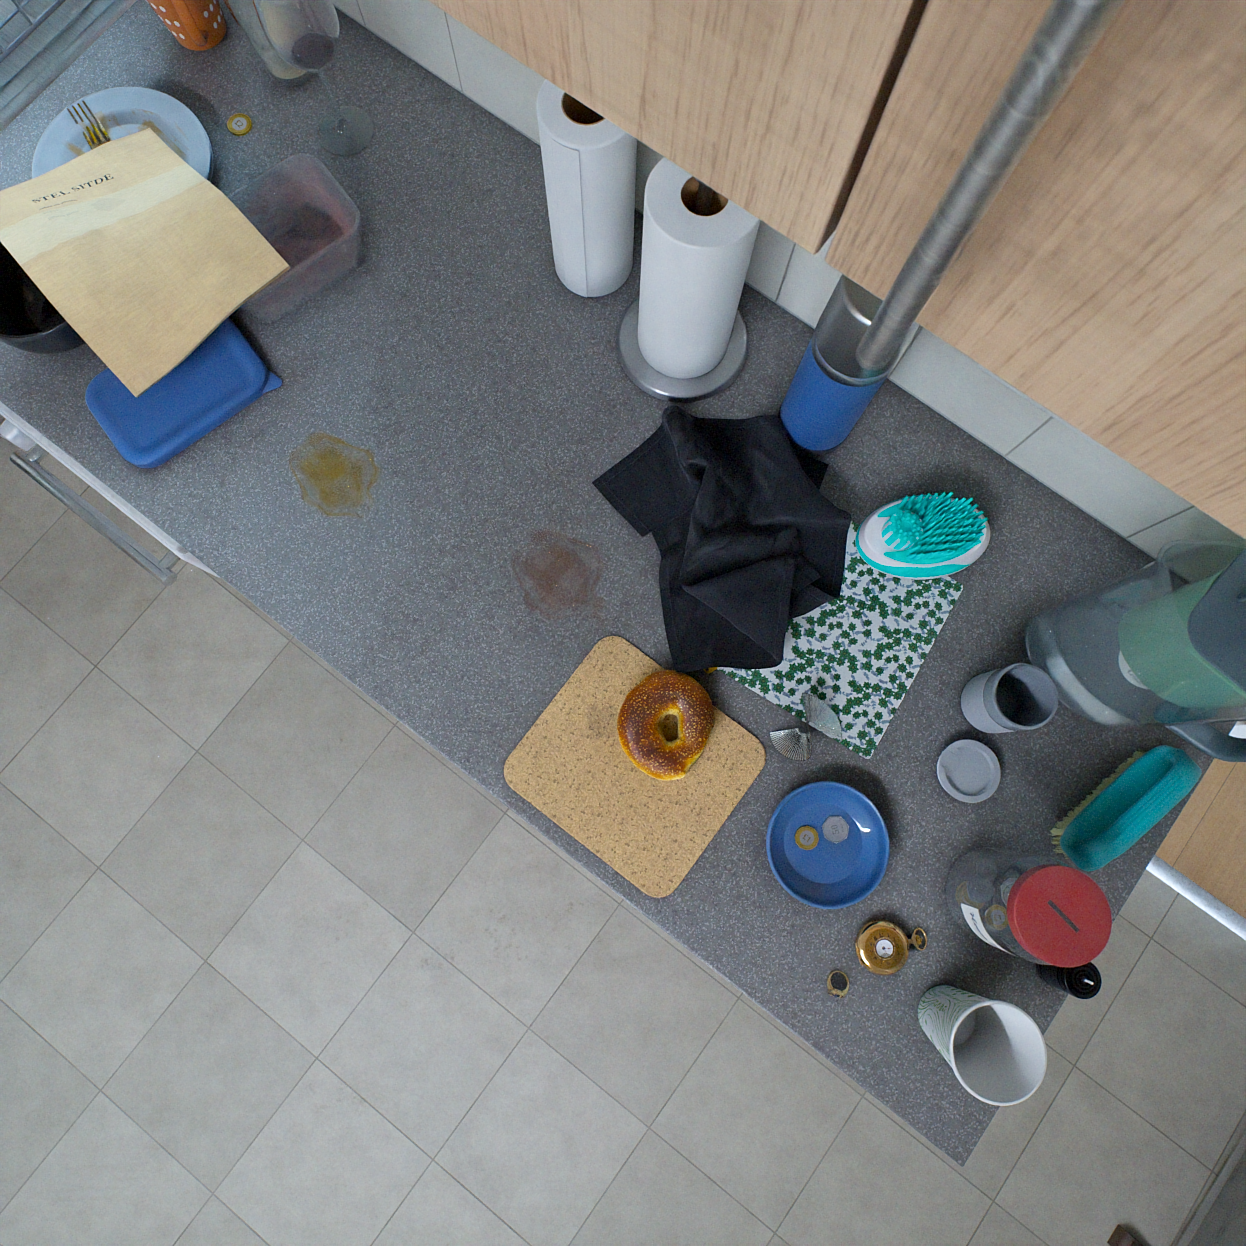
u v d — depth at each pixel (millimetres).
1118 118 211
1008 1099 666
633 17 285
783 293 895
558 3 302
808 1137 1582
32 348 850
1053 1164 1573
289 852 1685
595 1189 1565
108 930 1656
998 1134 1583
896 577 858
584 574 860
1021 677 792
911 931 791
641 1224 1554
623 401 897
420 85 974
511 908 1664
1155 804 738
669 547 853
